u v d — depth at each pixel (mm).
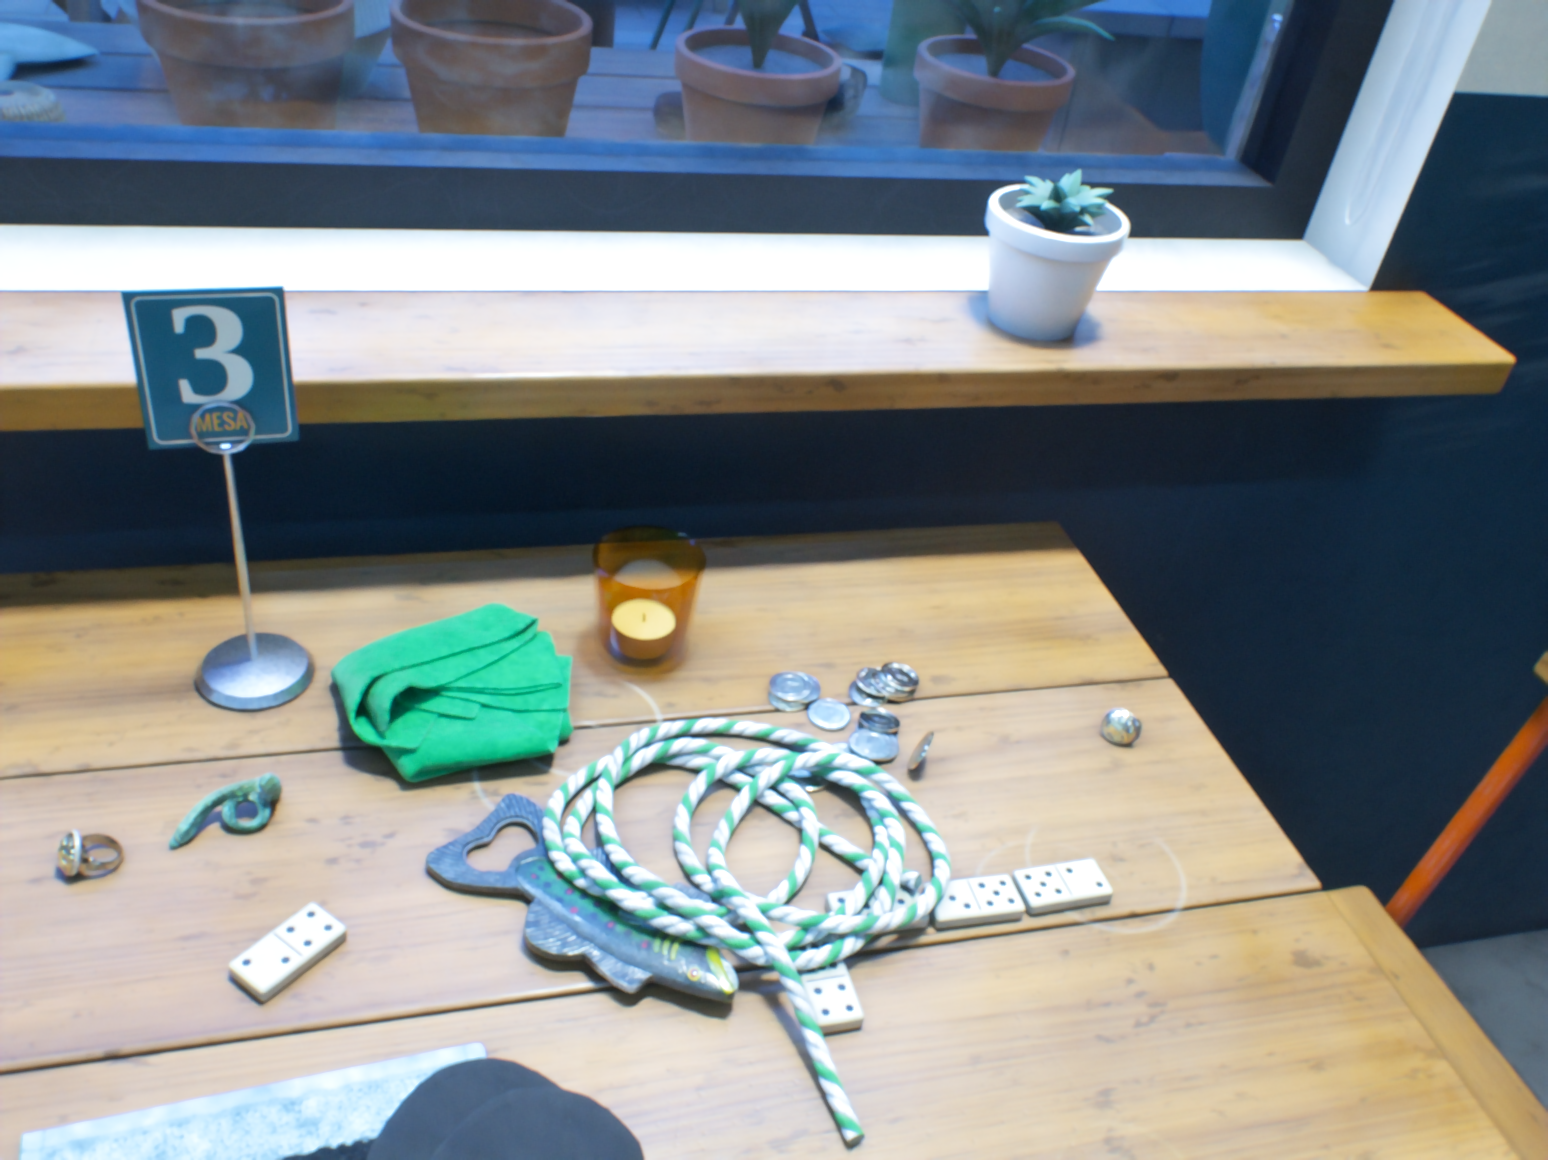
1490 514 1224
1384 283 1029
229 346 645
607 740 759
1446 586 1271
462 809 706
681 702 792
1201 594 1193
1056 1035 639
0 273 795
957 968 663
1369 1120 622
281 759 719
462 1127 558
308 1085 570
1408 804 1488
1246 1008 664
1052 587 929
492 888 660
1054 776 779
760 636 849
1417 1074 645
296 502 912
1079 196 862
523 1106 571
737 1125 582
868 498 1033
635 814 718
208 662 759
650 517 993
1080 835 744
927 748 753
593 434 937
